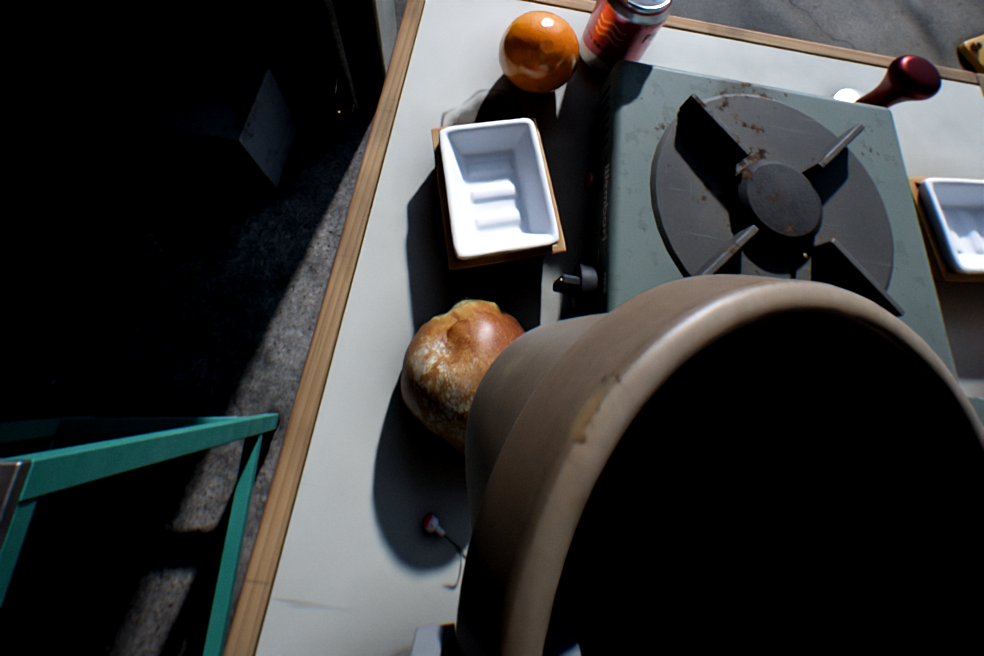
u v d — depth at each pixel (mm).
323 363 415
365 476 386
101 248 1200
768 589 135
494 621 76
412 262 460
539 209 456
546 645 88
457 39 574
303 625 346
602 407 83
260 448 1068
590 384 89
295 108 1419
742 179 436
